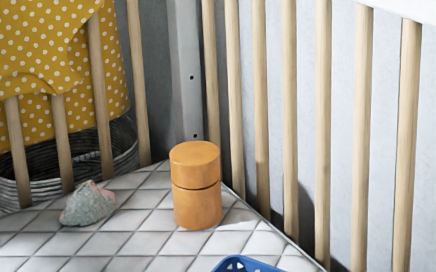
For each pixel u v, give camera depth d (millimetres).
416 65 726
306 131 1025
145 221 1026
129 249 962
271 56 1068
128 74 1636
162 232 998
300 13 979
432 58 775
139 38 1153
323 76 866
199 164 968
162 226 1012
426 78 789
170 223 1019
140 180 1139
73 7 1045
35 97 1098
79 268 926
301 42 991
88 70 1136
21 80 1039
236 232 992
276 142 1107
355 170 841
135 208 1060
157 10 1414
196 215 992
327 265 958
